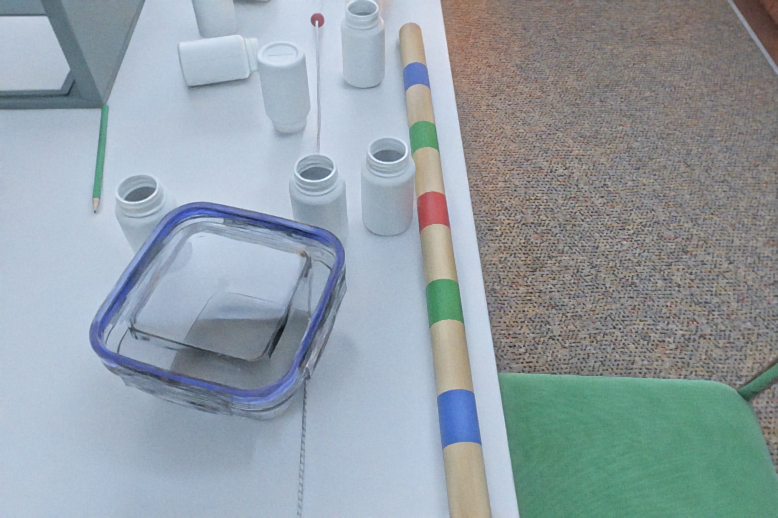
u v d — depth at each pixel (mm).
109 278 566
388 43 792
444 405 469
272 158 663
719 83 1922
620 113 1833
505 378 807
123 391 499
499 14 2149
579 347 1355
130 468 461
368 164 550
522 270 1481
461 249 589
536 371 1319
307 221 550
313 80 745
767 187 1652
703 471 729
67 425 481
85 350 521
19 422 483
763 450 751
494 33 2079
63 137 681
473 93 1886
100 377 506
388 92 732
